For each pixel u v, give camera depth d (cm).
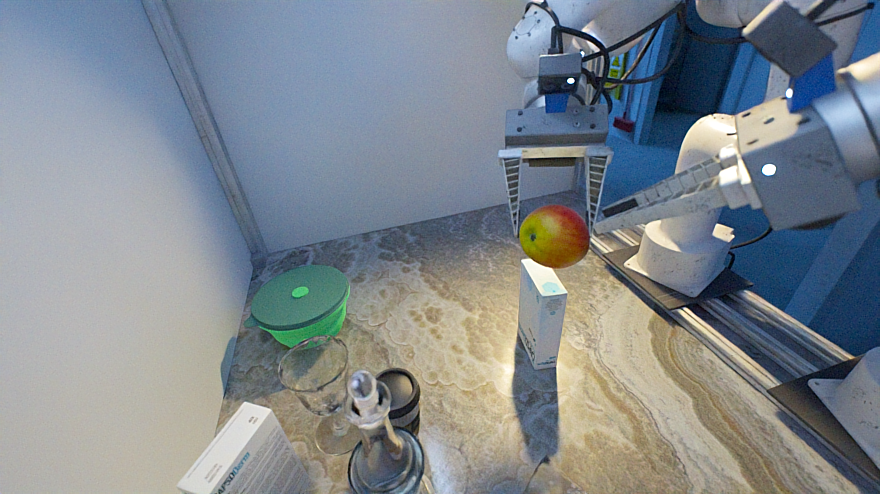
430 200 96.5
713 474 43.1
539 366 56.6
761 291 191.7
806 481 41.8
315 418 53.2
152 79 57.7
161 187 53.0
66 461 29.0
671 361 56.4
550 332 52.7
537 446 47.4
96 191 39.3
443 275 78.6
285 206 86.8
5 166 29.5
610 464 44.9
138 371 39.5
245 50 69.3
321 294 63.0
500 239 88.5
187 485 32.2
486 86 85.2
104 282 37.5
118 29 51.0
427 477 45.3
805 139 21.1
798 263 207.6
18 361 27.0
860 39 198.5
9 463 24.9
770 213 23.6
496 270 78.6
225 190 78.4
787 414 48.2
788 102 25.0
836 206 21.7
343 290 63.1
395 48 76.0
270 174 82.1
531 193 104.3
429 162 91.0
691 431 47.4
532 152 45.0
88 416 32.0
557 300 49.4
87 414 31.9
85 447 31.0
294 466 42.6
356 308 72.1
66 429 29.6
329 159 83.9
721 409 49.5
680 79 443.7
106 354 35.6
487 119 89.4
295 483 43.2
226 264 70.8
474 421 50.9
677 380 53.6
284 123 77.6
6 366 26.1
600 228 33.9
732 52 401.1
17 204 29.8
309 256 89.0
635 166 335.7
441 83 82.1
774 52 22.7
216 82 70.6
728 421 48.1
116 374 36.3
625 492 42.3
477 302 70.8
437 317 68.3
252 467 36.2
